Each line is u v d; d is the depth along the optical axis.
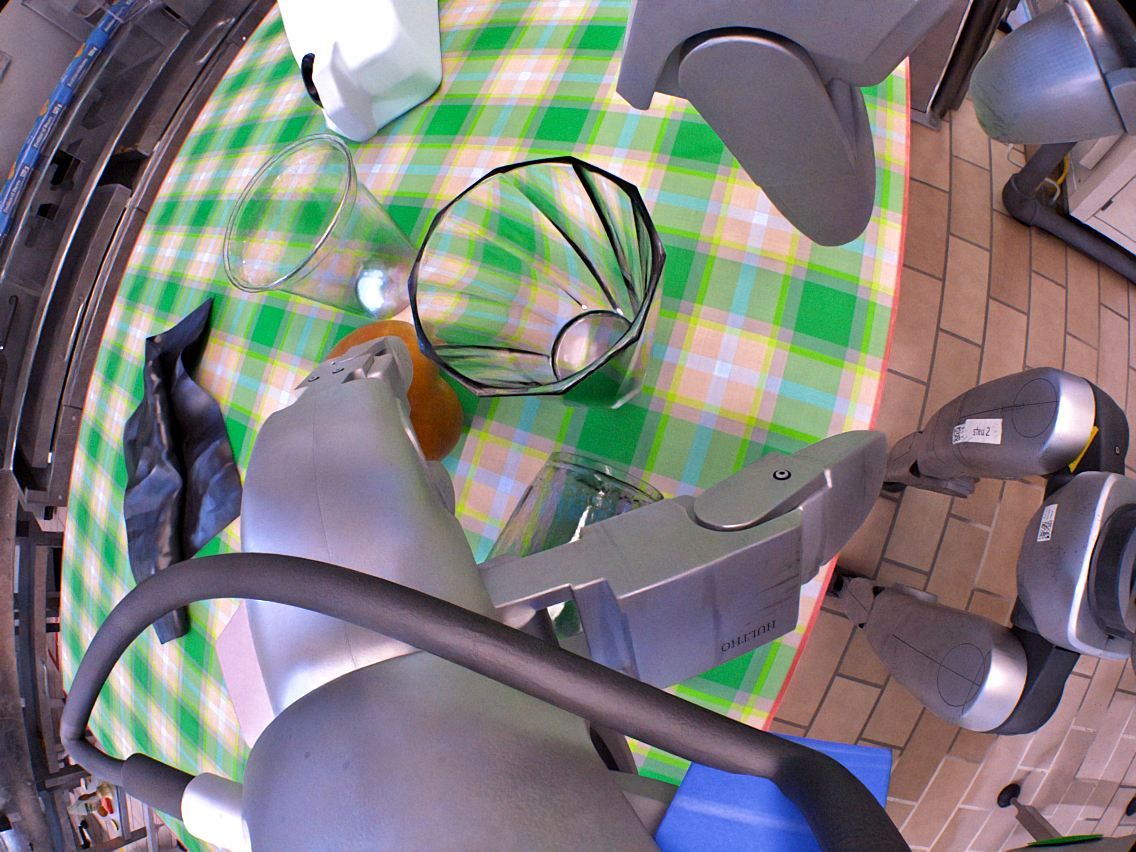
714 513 0.089
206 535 0.349
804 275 0.257
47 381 0.677
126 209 0.658
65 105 0.557
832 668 0.909
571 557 0.087
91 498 0.427
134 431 0.385
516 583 0.084
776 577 0.083
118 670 0.387
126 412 0.415
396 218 0.336
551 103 0.315
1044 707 0.248
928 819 0.768
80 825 1.728
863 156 0.054
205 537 0.349
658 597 0.077
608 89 0.305
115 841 1.077
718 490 0.095
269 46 0.449
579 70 0.314
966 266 0.918
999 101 0.057
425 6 0.321
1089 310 0.800
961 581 0.852
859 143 0.053
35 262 0.755
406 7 0.281
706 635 0.083
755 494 0.091
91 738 0.986
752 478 0.096
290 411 0.100
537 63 0.325
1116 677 0.658
